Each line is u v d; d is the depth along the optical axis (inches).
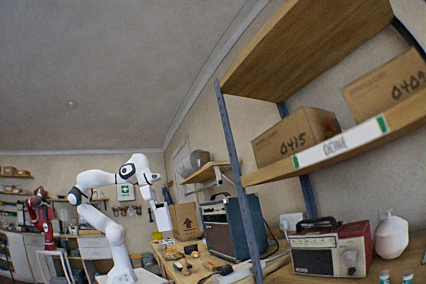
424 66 5.70
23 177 63.56
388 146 17.72
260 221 29.11
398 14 11.82
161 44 46.35
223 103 26.86
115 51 42.49
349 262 11.90
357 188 21.87
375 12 12.17
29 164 71.01
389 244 10.91
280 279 17.61
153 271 70.18
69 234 64.96
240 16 41.93
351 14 13.44
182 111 87.49
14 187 55.72
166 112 86.07
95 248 67.20
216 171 43.81
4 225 36.17
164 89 68.40
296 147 16.47
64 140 80.19
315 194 28.68
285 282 16.45
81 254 60.95
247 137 45.65
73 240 74.35
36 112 48.24
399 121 7.24
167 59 53.22
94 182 30.90
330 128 16.51
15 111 38.82
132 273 30.44
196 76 65.60
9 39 14.00
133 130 95.10
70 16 23.91
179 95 75.11
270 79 25.87
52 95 45.71
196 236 52.60
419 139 13.41
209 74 63.28
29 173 68.61
